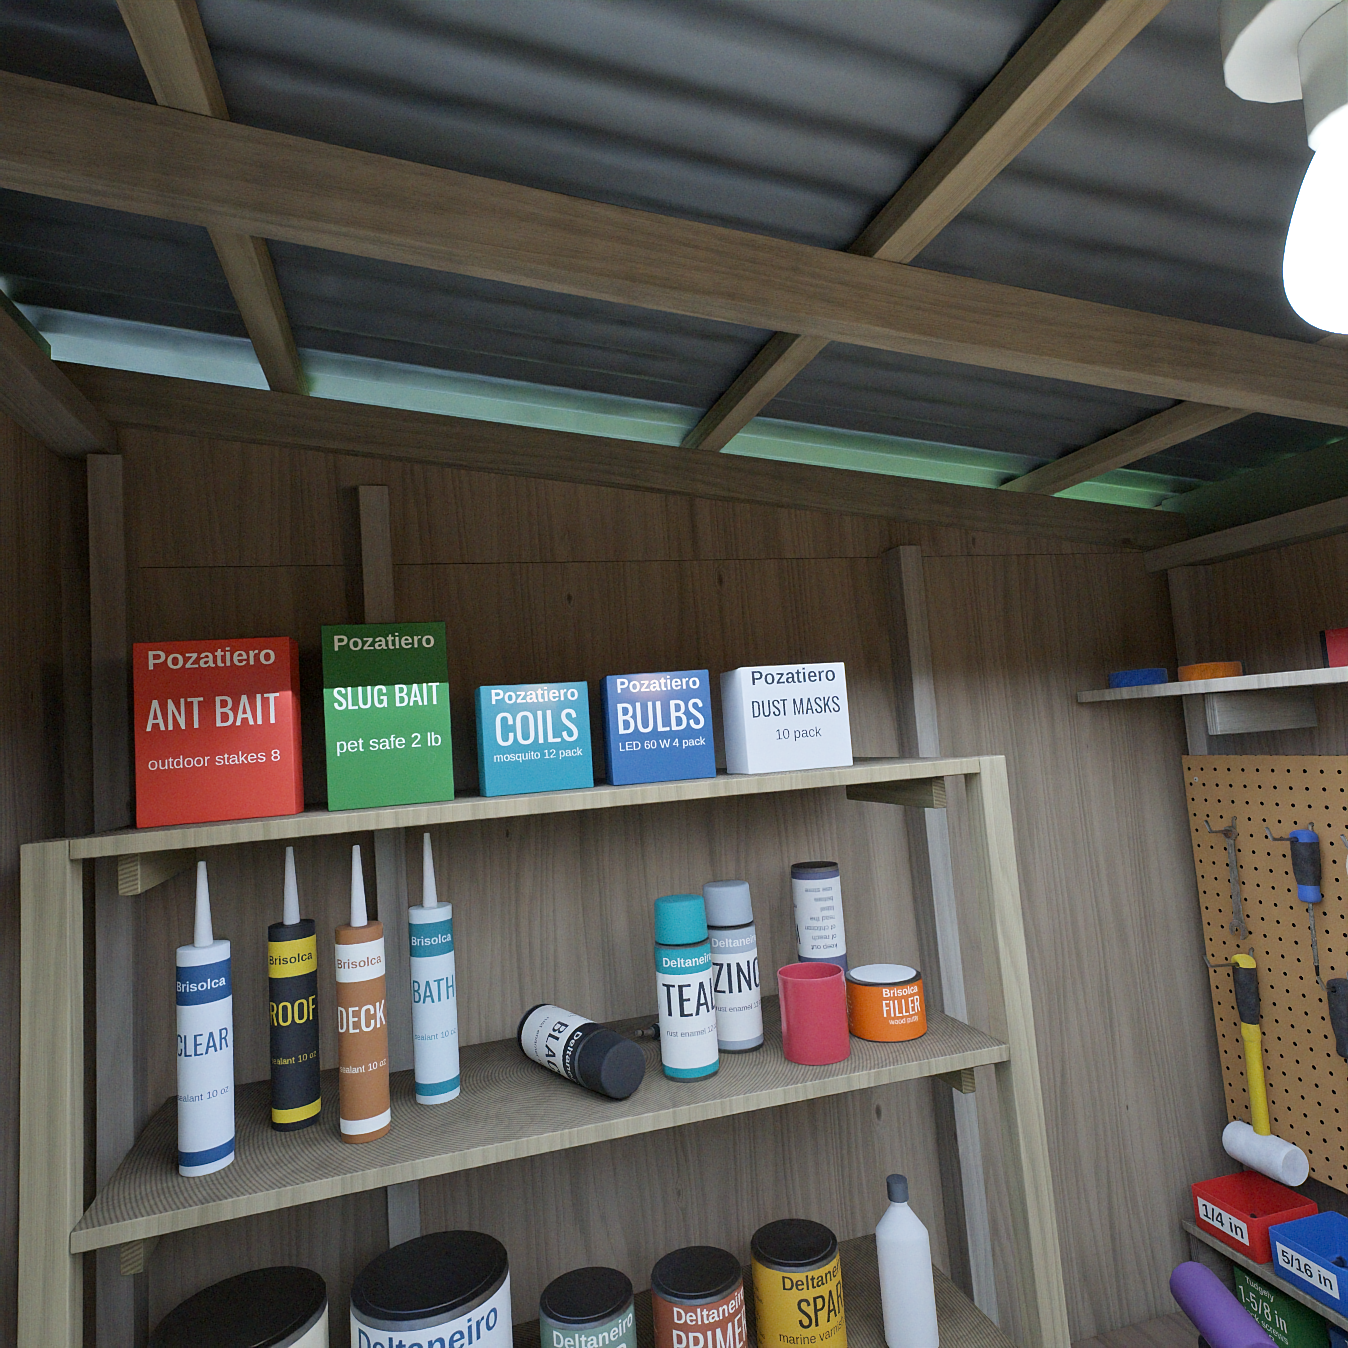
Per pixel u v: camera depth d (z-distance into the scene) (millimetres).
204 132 699
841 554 1464
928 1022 1184
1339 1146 1323
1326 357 1003
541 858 1283
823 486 1439
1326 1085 1335
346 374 1266
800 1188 1340
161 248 987
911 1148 1395
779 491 1417
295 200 712
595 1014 1282
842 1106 1371
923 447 1497
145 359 1259
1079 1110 1482
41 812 1059
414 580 1273
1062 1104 1475
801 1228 1158
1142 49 680
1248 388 968
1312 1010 1348
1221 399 985
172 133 692
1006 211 854
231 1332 929
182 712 946
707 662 1382
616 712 1068
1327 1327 1450
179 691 948
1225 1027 1493
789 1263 1089
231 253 894
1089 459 1424
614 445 1349
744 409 1230
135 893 878
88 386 1161
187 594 1191
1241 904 1431
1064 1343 1069
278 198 709
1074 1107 1480
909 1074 1049
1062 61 621
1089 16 589
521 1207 1230
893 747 1455
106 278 1046
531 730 1042
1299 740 1435
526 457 1310
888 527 1493
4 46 702
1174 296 997
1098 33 598
